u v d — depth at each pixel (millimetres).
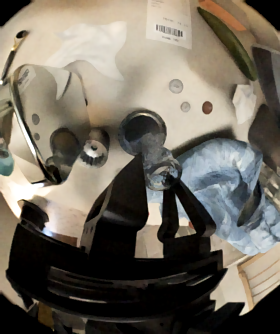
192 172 183
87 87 130
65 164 67
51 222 486
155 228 882
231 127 197
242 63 97
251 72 97
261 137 167
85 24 68
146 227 603
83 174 207
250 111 162
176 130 186
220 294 232
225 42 85
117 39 96
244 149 142
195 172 185
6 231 643
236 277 260
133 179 64
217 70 130
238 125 196
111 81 131
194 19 73
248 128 205
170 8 62
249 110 161
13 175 177
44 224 494
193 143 205
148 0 52
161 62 123
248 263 257
